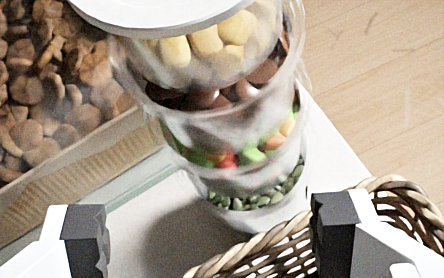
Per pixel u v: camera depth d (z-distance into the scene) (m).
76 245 0.158
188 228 0.640
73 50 0.650
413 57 1.613
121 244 0.645
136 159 0.665
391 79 1.598
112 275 0.633
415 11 1.669
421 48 1.619
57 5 0.689
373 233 0.155
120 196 0.668
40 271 0.150
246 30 0.327
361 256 0.160
